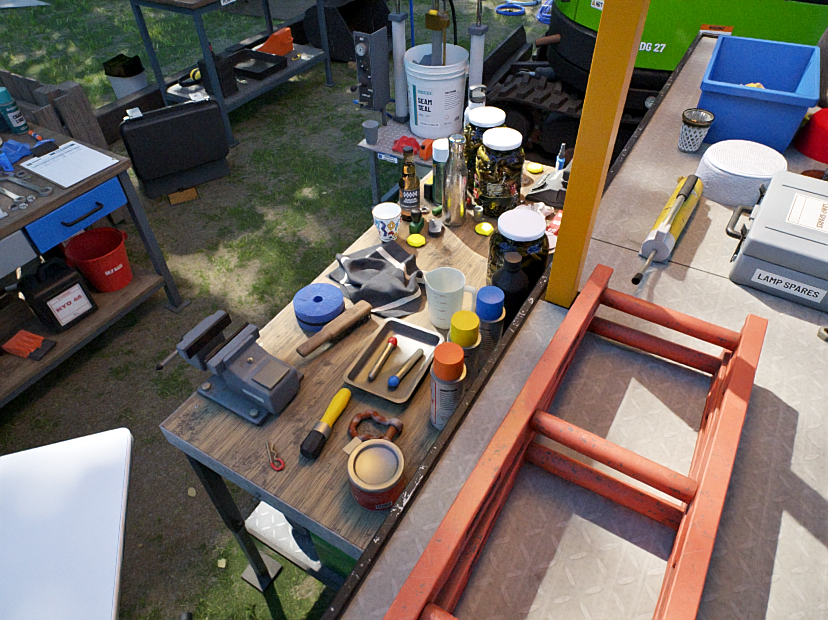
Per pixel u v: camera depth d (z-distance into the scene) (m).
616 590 0.715
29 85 2.719
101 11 5.828
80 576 0.999
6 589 0.987
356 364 1.199
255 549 1.579
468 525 0.661
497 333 1.131
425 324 1.318
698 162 1.468
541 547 0.757
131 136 2.803
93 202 1.993
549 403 0.911
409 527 0.782
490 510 0.734
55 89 2.539
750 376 0.807
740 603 0.701
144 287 2.356
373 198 3.022
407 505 0.794
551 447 0.867
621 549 0.752
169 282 2.449
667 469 0.722
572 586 0.720
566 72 2.993
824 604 0.697
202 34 3.172
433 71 2.499
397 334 1.293
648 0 0.734
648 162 1.475
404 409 1.144
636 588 0.716
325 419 1.097
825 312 1.058
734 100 1.433
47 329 2.190
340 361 1.242
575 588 0.718
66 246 2.246
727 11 2.371
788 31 2.358
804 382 0.944
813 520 0.774
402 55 2.666
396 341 1.251
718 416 0.768
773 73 1.649
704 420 0.879
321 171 3.389
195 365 1.190
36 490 1.123
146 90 3.846
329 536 0.986
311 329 1.306
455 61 2.709
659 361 0.986
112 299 2.307
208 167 3.277
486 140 1.487
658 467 0.723
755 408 0.909
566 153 3.159
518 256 1.143
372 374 1.189
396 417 1.131
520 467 0.830
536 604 0.706
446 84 2.548
